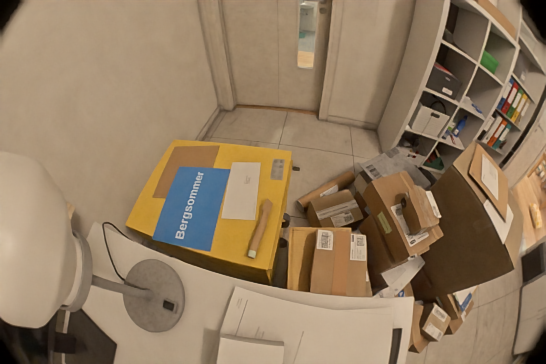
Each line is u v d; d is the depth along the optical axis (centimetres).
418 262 64.8
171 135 118.8
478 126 83.0
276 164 64.6
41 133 31.6
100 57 48.1
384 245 58.7
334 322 25.8
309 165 139.1
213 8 98.2
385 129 140.8
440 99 100.0
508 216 29.8
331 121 168.0
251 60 144.8
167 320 25.4
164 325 24.8
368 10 80.8
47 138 35.0
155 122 100.1
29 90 19.8
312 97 164.4
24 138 23.7
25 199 5.1
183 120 128.7
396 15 75.5
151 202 57.7
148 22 64.8
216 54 132.8
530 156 60.8
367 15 84.2
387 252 57.1
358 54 111.4
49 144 36.6
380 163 96.3
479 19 28.9
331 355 22.4
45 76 25.0
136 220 53.8
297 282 60.9
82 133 52.5
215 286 31.1
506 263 23.8
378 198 60.2
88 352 17.0
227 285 31.2
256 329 25.9
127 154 83.1
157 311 26.1
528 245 64.3
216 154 68.1
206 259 56.3
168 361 21.8
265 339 24.8
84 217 58.5
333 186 118.9
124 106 73.2
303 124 166.2
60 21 17.9
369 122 158.3
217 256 47.8
